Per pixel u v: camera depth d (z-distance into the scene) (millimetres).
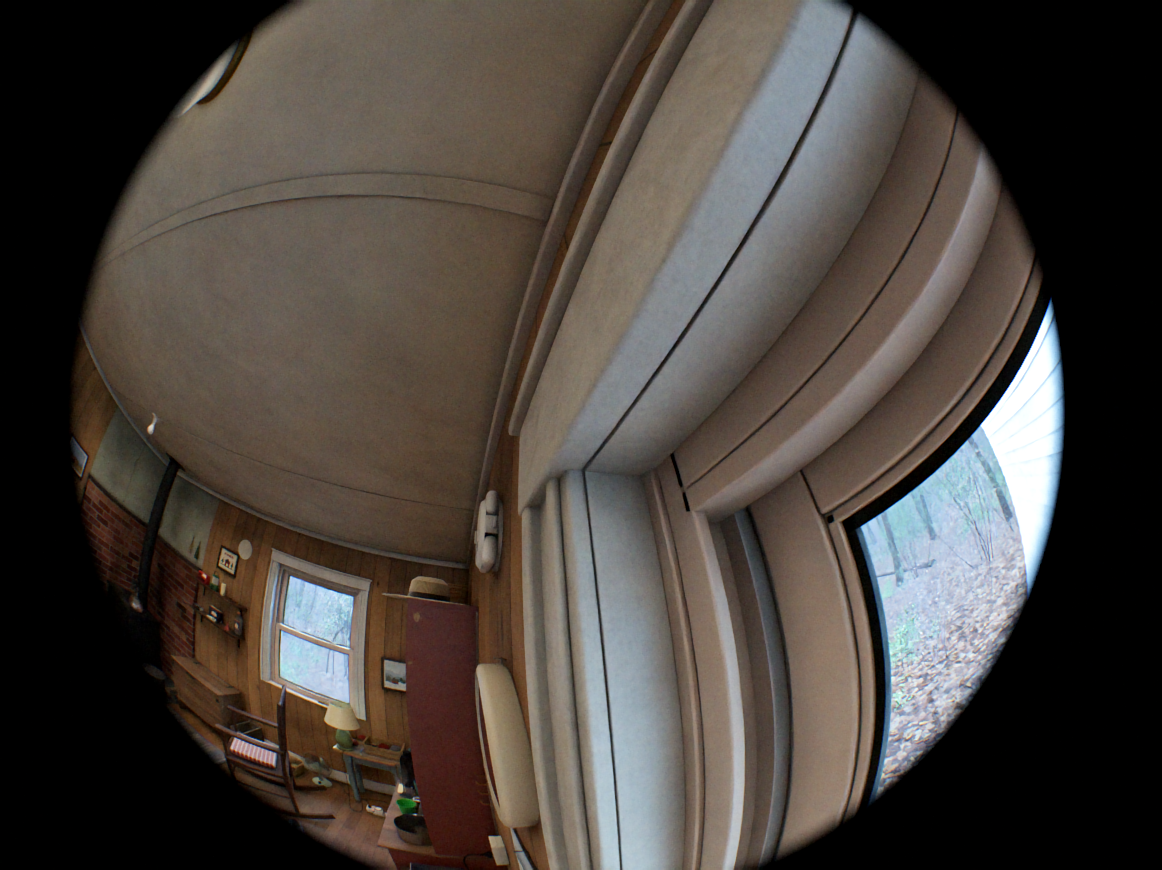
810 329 85
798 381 90
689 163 63
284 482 1032
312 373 553
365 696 1087
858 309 62
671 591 129
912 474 60
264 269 321
